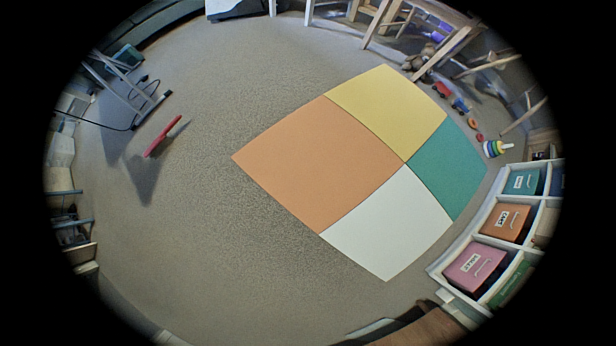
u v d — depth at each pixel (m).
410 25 0.622
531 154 0.467
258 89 0.543
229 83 0.547
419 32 0.613
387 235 0.495
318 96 0.541
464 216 0.503
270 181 0.510
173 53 0.580
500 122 0.551
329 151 0.518
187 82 0.552
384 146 0.521
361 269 0.487
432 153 0.520
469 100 0.556
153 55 0.587
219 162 0.519
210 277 0.479
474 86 0.570
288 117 0.528
